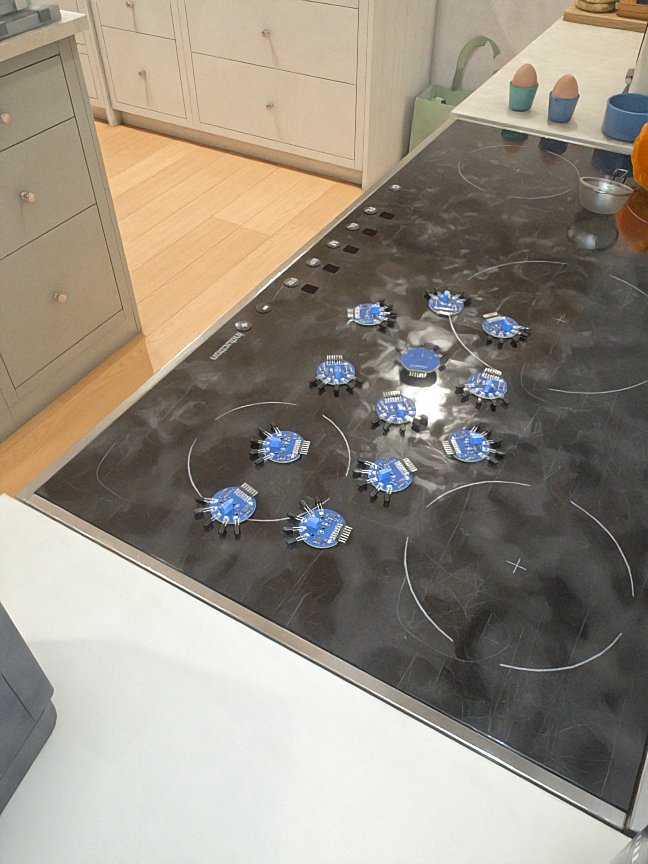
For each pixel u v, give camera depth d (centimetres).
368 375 74.0
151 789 44.8
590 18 157.2
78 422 200.4
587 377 73.6
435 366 73.1
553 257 90.2
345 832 43.0
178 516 60.9
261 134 307.6
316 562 57.5
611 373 74.1
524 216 97.8
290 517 60.3
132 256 263.1
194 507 61.6
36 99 165.8
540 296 84.1
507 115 121.7
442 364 75.2
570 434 67.7
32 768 45.8
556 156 111.3
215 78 301.8
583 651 51.9
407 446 66.7
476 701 49.3
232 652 51.4
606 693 49.6
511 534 59.4
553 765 46.2
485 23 288.2
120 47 317.4
